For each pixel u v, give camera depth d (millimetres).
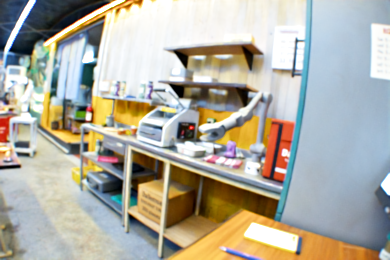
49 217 1699
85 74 8201
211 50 1659
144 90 2140
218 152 1698
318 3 508
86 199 2261
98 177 2324
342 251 426
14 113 3053
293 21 1433
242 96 1544
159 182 1869
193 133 1760
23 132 4926
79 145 3998
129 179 1744
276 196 1029
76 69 3833
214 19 1803
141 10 2480
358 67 461
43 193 2111
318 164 532
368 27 433
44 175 2608
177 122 1621
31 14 3657
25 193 1975
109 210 2142
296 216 564
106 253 1456
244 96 1572
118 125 2501
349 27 464
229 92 1734
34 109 5778
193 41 1958
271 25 1503
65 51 4326
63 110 5471
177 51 1823
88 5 3279
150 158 2312
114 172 1952
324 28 506
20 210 1633
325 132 521
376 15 414
